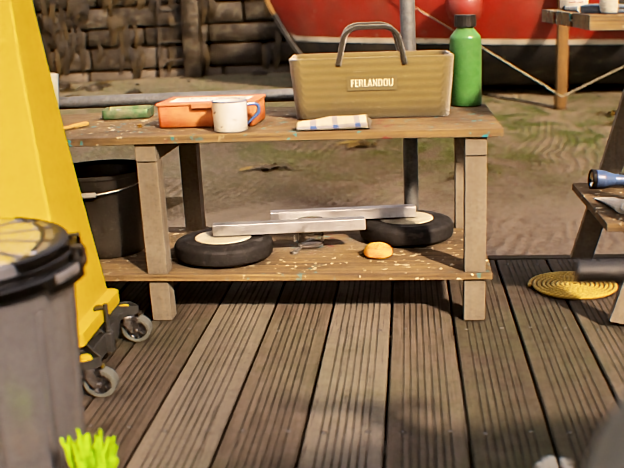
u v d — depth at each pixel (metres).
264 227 2.359
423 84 2.247
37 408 1.342
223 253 2.265
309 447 1.633
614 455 0.443
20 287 1.250
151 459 1.607
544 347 2.041
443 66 2.228
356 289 2.500
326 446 1.634
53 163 1.879
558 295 2.351
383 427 1.702
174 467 1.576
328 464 1.569
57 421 1.385
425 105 2.267
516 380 1.874
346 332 2.188
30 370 1.317
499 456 1.567
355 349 2.081
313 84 2.261
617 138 2.521
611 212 2.206
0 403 1.295
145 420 1.761
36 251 1.323
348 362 2.009
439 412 1.747
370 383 1.895
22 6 1.797
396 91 2.257
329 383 1.904
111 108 2.556
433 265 2.254
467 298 2.211
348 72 2.245
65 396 1.397
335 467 1.558
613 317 2.123
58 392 1.377
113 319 2.092
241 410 1.794
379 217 2.479
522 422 1.688
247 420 1.750
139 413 1.792
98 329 2.011
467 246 2.171
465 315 2.225
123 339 2.196
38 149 1.805
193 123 2.250
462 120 2.205
